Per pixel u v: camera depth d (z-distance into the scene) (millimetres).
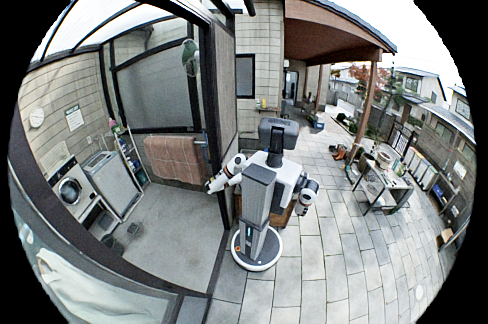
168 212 1845
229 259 1345
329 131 4415
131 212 1743
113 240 1196
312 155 3079
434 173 1215
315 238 1485
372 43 1094
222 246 1477
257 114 2569
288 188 632
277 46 1769
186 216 1813
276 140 629
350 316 547
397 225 1263
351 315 552
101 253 165
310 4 1001
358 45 1485
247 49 1885
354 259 1119
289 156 3045
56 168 583
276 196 695
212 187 981
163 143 1480
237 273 1208
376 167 1531
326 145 3513
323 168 2665
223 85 908
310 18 1169
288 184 621
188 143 1430
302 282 1057
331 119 5768
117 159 1542
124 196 1688
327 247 1351
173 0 217
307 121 5182
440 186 1073
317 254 1303
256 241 841
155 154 1598
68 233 96
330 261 1191
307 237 1514
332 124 5133
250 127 2749
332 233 1498
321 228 1590
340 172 2537
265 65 2011
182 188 2265
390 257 914
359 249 1208
